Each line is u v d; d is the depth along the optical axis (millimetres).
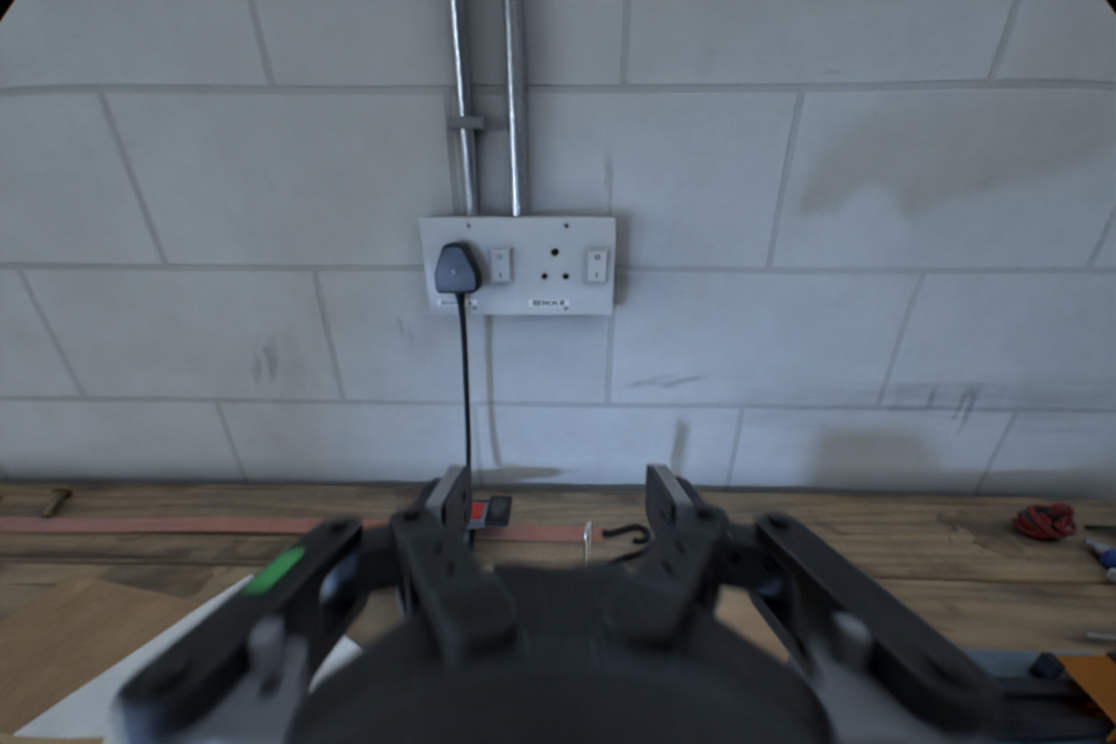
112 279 584
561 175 519
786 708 63
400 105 493
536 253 513
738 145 501
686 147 503
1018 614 480
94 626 465
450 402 648
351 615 111
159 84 491
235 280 580
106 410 668
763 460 676
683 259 555
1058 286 557
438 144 508
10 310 606
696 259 555
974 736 64
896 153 501
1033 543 577
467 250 494
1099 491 683
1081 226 528
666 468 158
